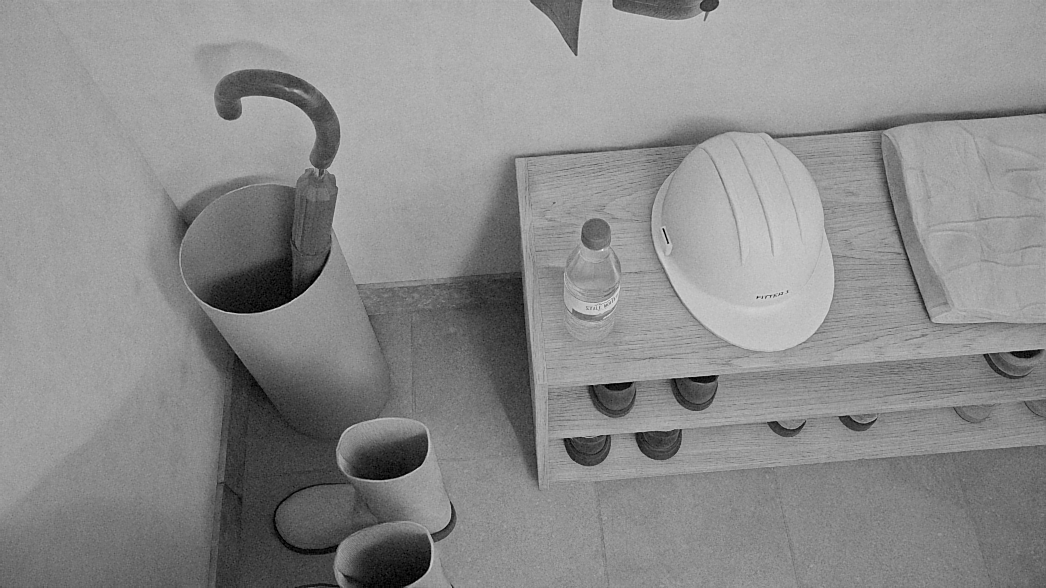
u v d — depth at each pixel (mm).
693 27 1097
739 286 1091
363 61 1106
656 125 1259
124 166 1170
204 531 1354
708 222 1076
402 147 1259
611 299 1033
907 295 1143
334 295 1214
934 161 1170
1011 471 1499
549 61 1130
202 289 1243
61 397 964
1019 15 1122
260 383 1376
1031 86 1246
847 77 1200
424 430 1178
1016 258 1147
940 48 1164
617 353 1114
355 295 1311
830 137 1263
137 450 1142
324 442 1551
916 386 1305
